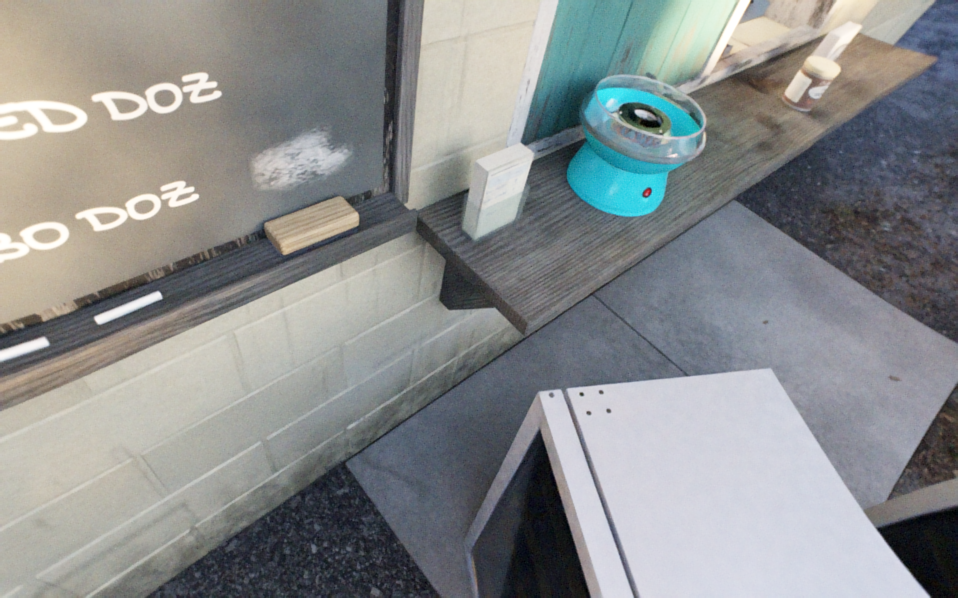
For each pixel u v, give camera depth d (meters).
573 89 1.100
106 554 1.065
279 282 0.739
